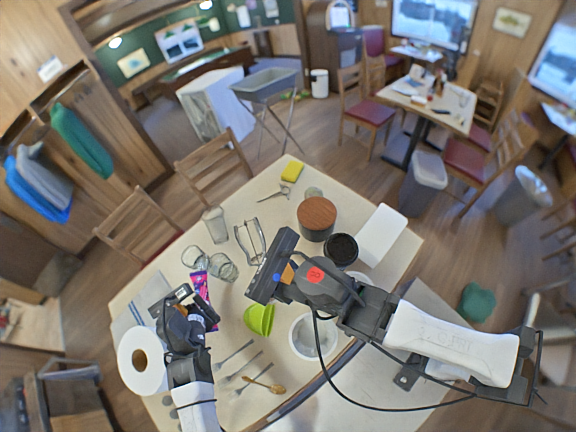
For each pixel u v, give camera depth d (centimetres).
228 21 486.7
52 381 62.5
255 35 461.2
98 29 190.8
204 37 501.7
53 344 134.0
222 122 204.1
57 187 110.1
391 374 39.9
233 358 49.7
